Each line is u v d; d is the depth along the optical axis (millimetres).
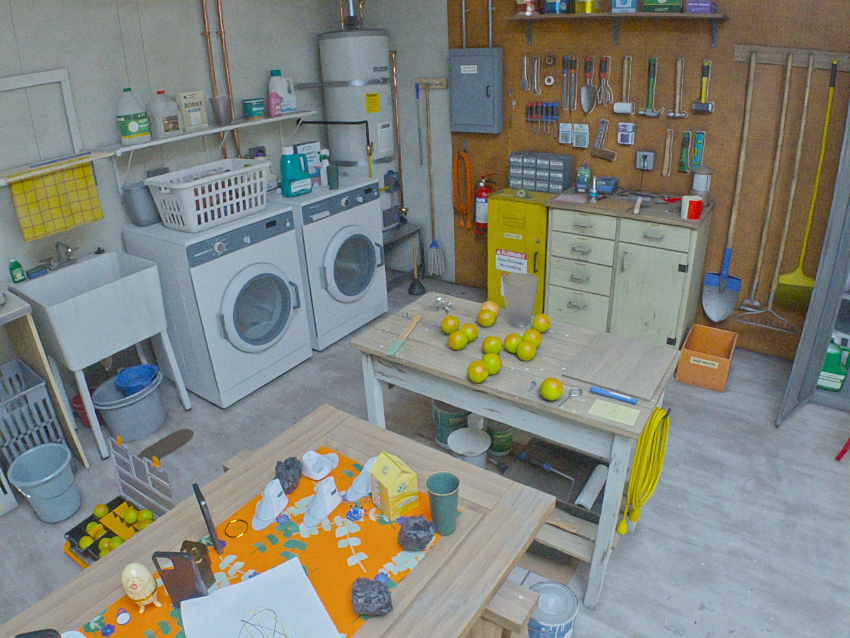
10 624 964
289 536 1228
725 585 1793
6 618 1717
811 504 2082
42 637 799
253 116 3313
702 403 2801
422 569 1135
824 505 2065
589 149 3385
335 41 3492
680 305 2924
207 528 1221
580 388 1592
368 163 3837
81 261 2718
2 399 2596
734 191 2970
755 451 2424
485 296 4169
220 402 2926
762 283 3064
